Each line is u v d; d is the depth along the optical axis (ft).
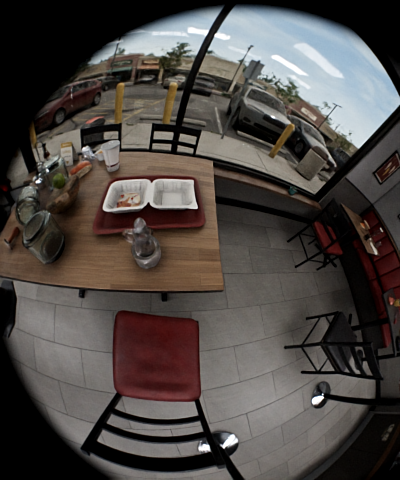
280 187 5.104
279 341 3.997
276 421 2.696
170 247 1.415
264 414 2.740
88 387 1.357
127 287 1.067
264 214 6.322
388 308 3.318
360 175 4.591
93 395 1.322
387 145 2.930
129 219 1.317
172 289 1.251
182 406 2.225
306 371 3.629
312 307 5.124
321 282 5.978
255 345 3.676
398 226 5.085
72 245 0.891
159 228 1.377
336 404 3.507
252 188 5.090
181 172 1.980
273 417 2.749
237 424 2.387
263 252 5.278
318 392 3.466
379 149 3.215
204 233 1.662
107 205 1.134
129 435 0.494
